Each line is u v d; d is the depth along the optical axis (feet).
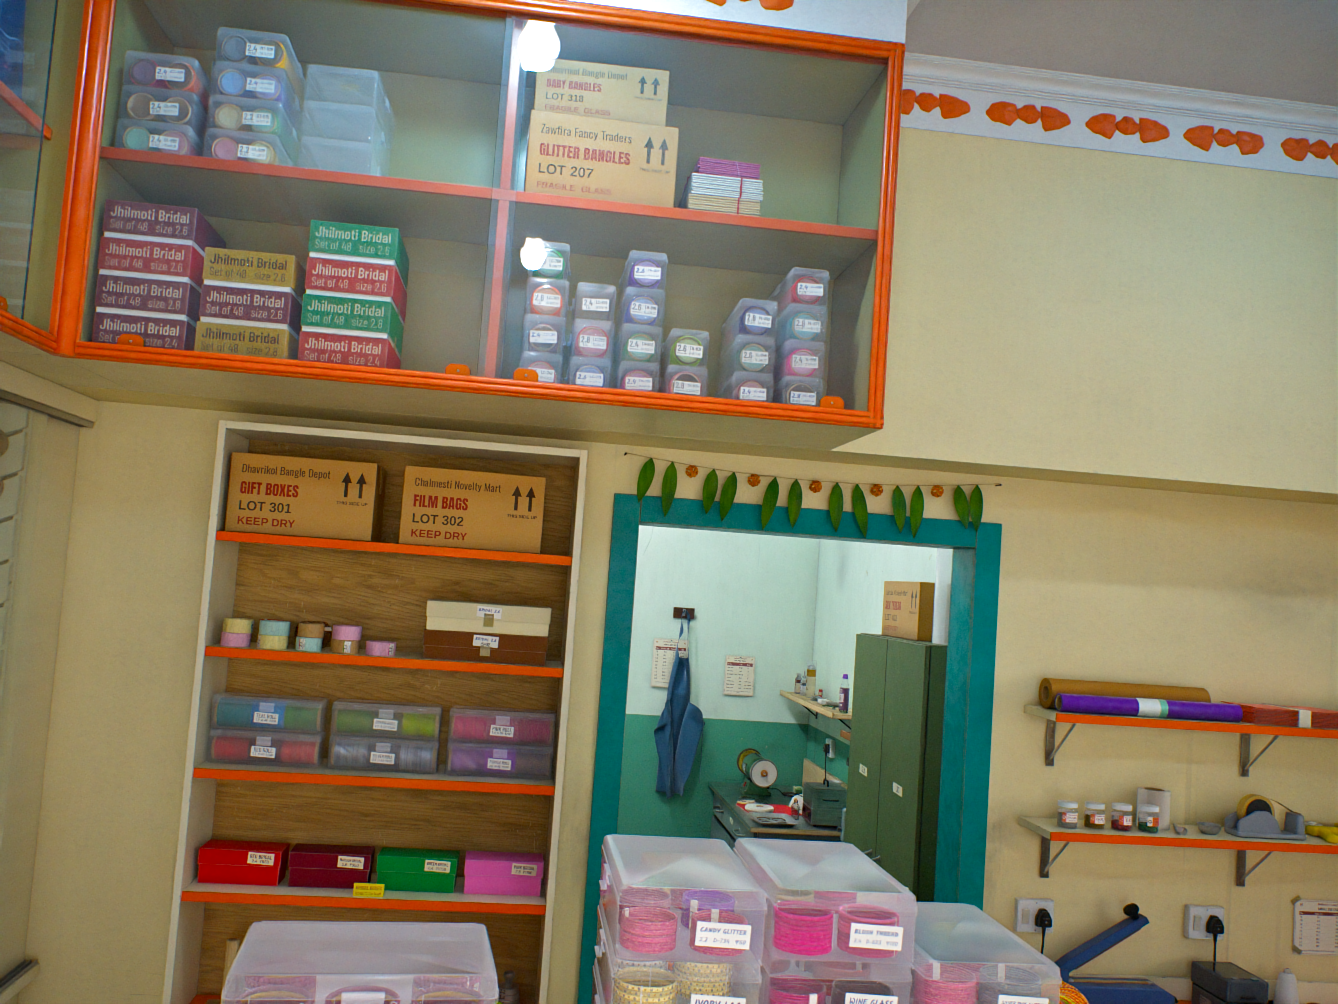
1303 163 10.127
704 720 21.399
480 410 8.590
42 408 8.560
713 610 21.541
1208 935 10.389
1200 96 9.872
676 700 21.184
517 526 9.260
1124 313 9.860
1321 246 10.114
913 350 9.619
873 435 9.535
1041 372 9.740
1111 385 9.807
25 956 9.296
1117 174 9.928
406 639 9.761
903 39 8.275
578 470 9.333
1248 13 8.564
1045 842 10.317
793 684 21.635
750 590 21.646
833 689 20.141
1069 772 10.412
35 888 9.335
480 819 9.744
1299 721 10.062
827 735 20.292
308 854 9.065
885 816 12.681
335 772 9.012
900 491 10.293
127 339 7.623
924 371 9.619
